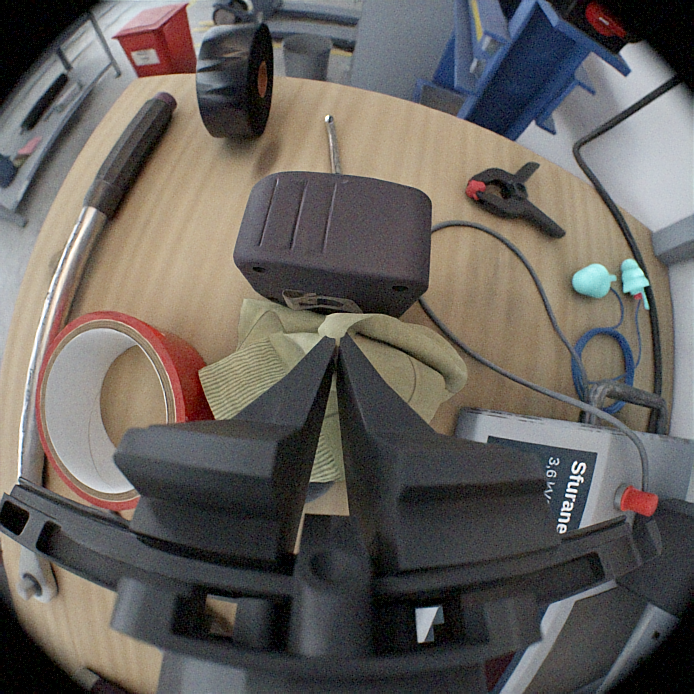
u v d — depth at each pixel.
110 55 0.931
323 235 0.109
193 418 0.137
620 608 0.114
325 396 0.098
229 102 0.144
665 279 0.252
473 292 0.209
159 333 0.138
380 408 0.073
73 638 0.131
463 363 0.175
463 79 0.321
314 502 0.180
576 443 0.134
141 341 0.128
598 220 0.241
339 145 0.211
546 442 0.142
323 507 0.181
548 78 0.280
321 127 0.211
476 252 0.214
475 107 0.393
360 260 0.109
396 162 0.215
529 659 0.106
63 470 0.113
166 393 0.127
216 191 0.195
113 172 0.161
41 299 0.168
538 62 0.264
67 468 0.114
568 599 0.112
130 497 0.118
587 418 0.145
